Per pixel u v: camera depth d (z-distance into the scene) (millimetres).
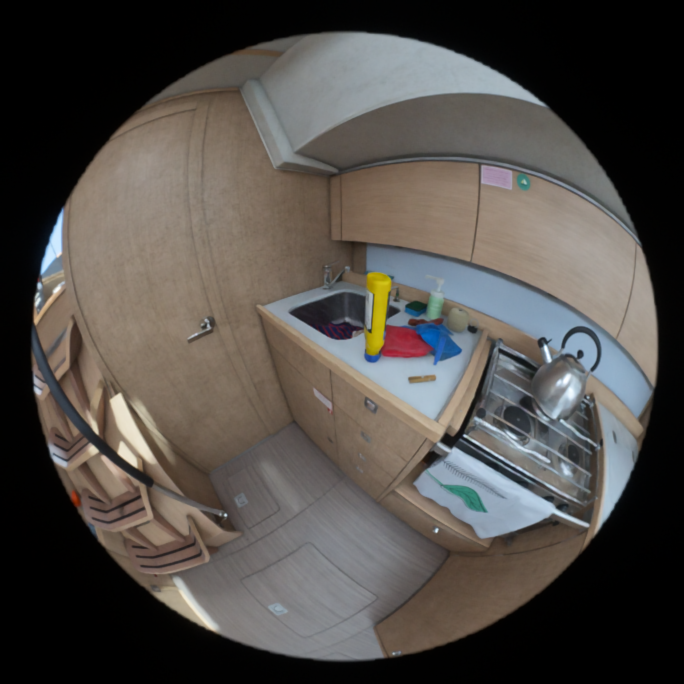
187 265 481
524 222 286
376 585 400
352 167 610
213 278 571
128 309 355
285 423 1245
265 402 1032
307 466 1020
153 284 407
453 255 510
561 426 268
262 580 375
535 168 157
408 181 475
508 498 181
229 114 221
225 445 914
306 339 526
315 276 923
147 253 343
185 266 476
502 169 240
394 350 476
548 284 307
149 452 386
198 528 398
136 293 364
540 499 133
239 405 901
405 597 301
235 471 931
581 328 207
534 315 476
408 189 493
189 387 652
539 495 173
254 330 807
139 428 430
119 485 217
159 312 461
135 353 420
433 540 557
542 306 437
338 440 736
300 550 581
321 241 848
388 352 477
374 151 443
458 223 444
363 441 555
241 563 437
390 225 621
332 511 789
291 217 681
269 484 897
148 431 493
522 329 535
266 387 995
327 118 277
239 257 615
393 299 816
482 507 232
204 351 661
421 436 340
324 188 702
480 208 367
